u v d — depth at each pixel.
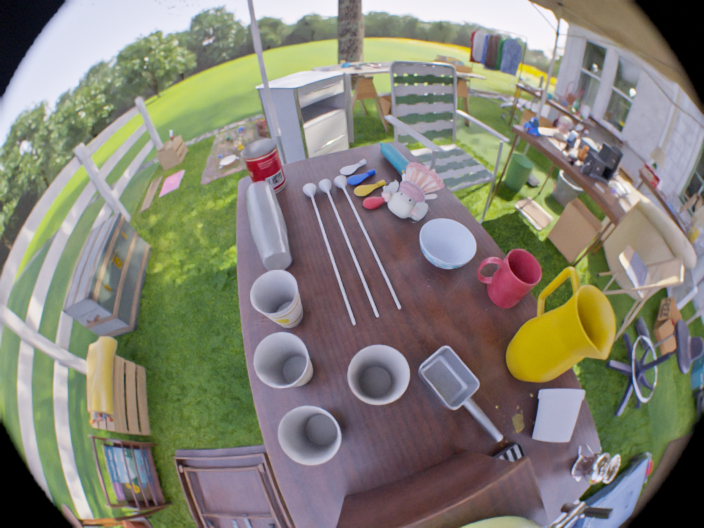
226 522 0.515
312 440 0.299
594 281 1.159
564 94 2.596
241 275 0.497
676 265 0.383
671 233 0.459
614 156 0.635
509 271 0.356
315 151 1.424
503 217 1.560
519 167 1.579
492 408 0.305
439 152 1.382
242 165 2.178
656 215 0.595
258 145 0.615
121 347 1.053
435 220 0.481
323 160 0.753
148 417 0.810
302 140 1.325
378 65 1.981
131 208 2.066
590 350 0.171
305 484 0.254
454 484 0.170
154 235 1.697
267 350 0.326
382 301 0.445
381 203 0.595
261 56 0.798
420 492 0.184
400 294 0.451
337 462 0.279
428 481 0.209
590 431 0.212
